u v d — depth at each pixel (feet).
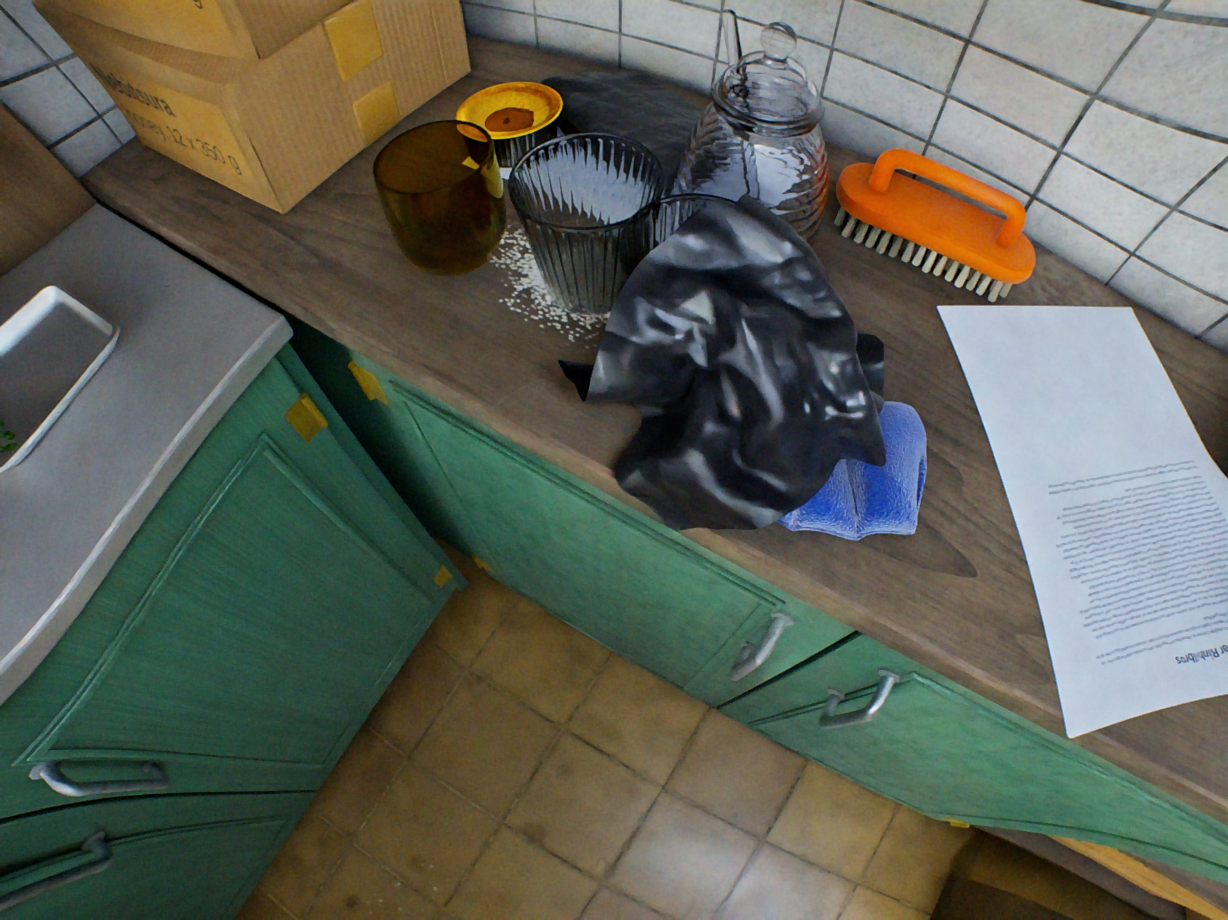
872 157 1.632
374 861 3.041
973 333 1.310
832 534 1.108
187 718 1.697
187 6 1.071
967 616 1.034
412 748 3.357
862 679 1.494
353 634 2.570
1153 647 0.983
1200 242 1.209
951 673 1.039
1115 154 1.183
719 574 1.380
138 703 1.457
